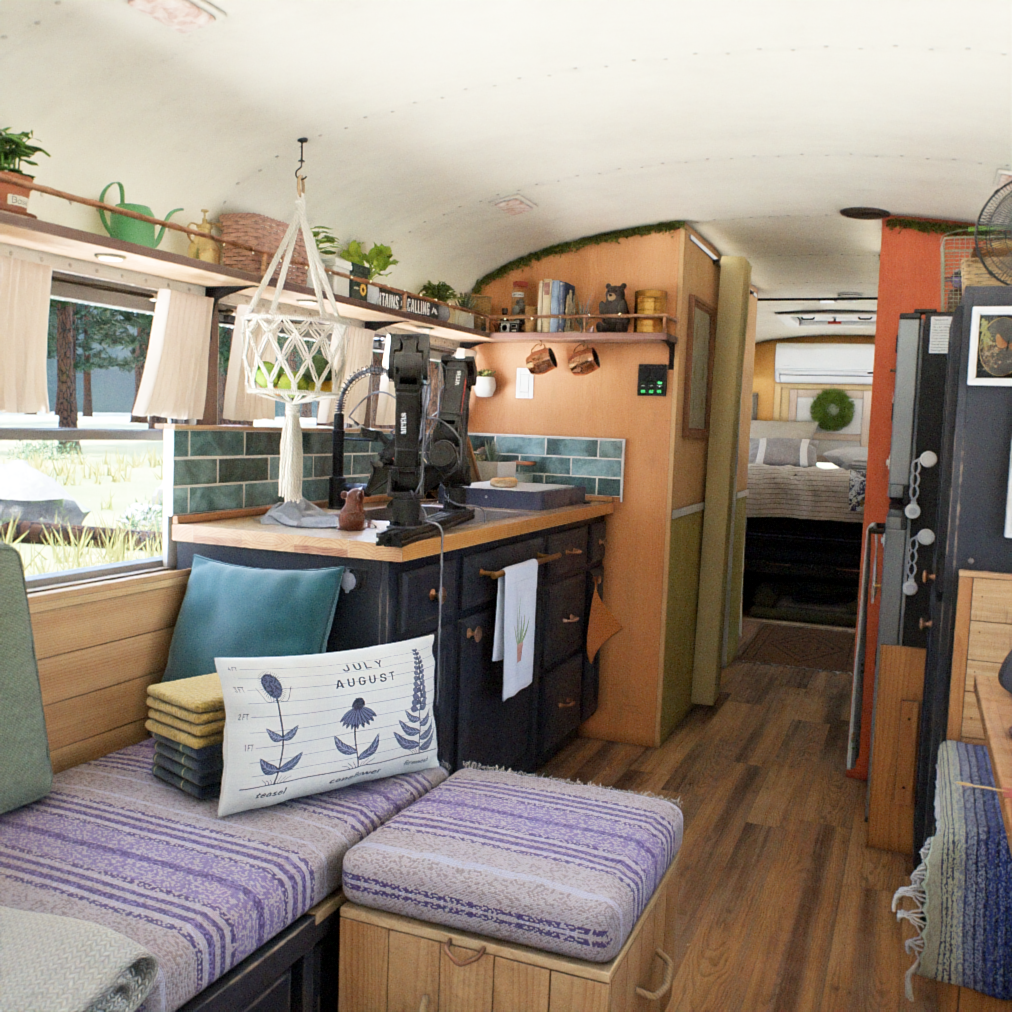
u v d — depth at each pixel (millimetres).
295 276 2606
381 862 1639
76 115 1948
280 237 2523
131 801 1828
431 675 2080
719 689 4371
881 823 2855
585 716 3618
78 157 2049
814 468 6594
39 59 1758
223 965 1437
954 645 2295
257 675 1794
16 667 1757
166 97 2002
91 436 2238
